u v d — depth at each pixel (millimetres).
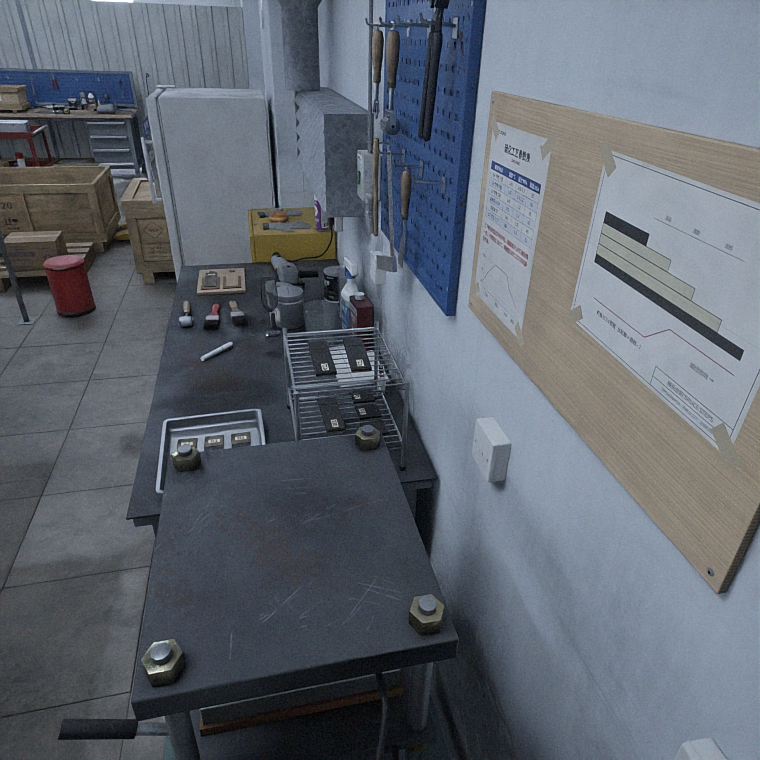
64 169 5587
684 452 586
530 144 839
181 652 704
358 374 1904
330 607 792
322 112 1845
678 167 559
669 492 614
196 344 2063
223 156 3200
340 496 983
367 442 1085
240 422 1649
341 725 890
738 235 498
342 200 1961
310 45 2413
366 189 1832
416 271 1449
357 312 1972
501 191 947
